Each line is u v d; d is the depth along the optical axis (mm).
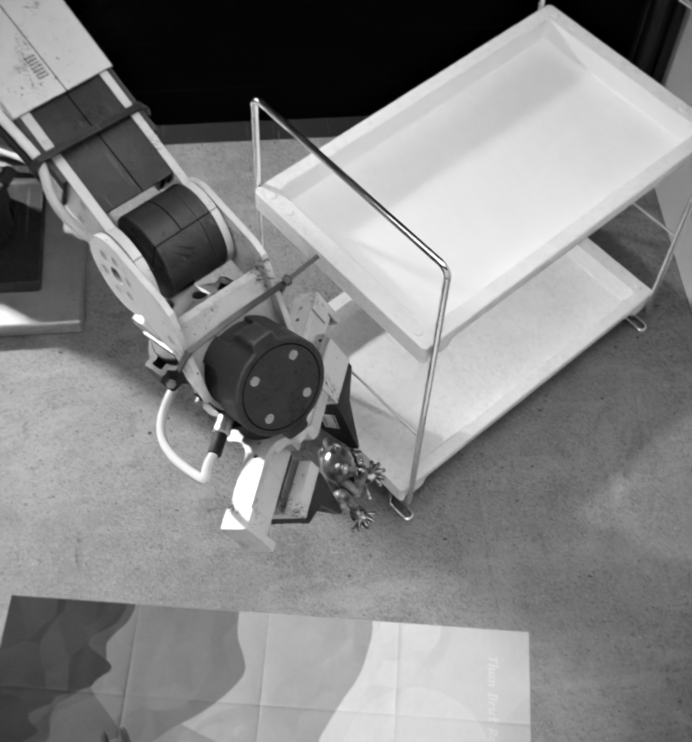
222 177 1221
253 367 679
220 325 679
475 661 960
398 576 997
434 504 1033
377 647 964
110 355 1104
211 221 701
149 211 696
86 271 1153
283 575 995
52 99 706
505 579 999
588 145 939
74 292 1117
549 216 900
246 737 923
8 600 976
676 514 1035
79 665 949
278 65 2568
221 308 699
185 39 2601
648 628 980
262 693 942
